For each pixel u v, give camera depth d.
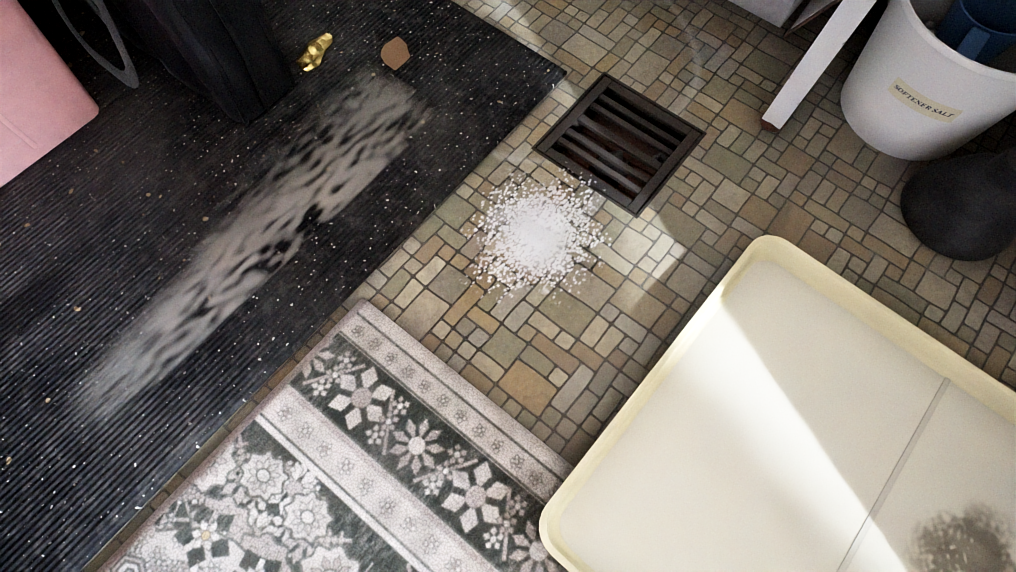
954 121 0.697
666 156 0.839
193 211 0.739
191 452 0.622
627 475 0.613
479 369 0.667
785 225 0.743
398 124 0.792
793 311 0.693
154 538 0.588
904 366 0.669
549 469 0.618
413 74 0.826
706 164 0.778
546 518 0.572
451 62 0.834
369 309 0.686
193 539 0.588
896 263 0.724
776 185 0.767
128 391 0.648
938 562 0.586
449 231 0.736
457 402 0.644
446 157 0.770
